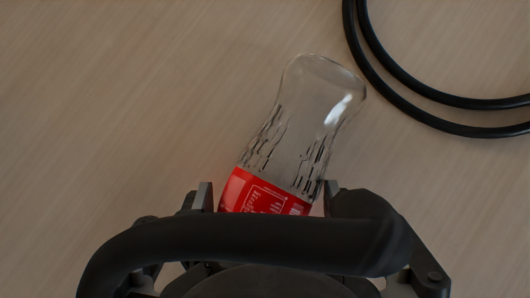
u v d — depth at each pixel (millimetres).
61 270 290
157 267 216
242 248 52
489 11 311
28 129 309
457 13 312
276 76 309
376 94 303
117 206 296
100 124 308
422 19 312
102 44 319
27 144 307
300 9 318
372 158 294
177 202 295
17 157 306
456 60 305
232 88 308
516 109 296
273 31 315
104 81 314
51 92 314
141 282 183
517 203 285
